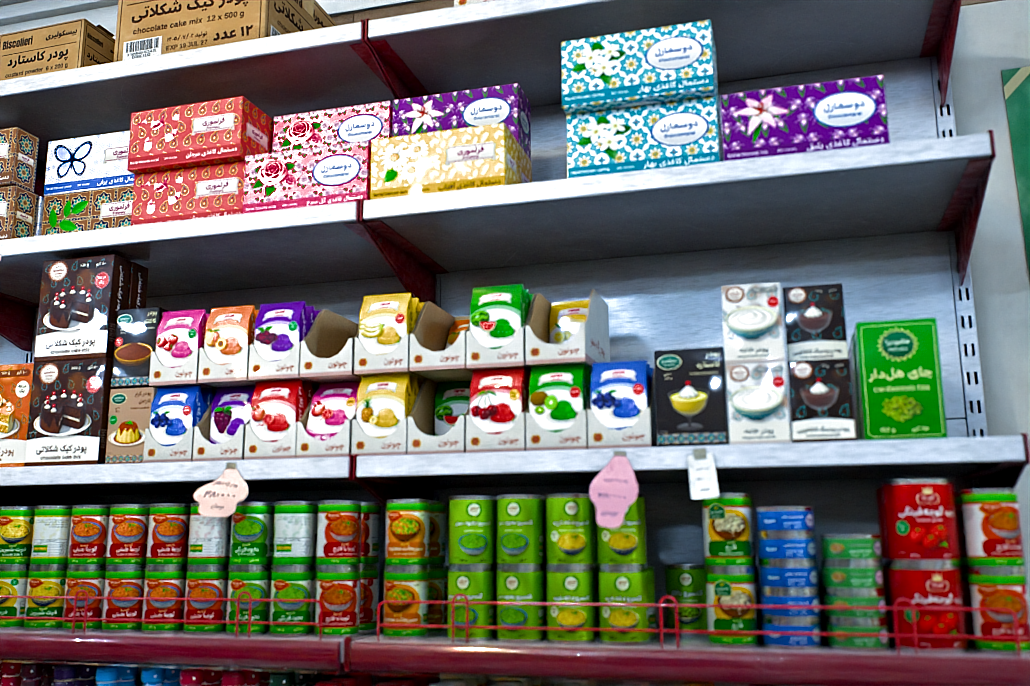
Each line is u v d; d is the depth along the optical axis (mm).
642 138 1556
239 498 1604
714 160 1516
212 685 1668
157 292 2129
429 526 1579
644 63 1550
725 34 1714
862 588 1344
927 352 1377
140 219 1826
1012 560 1301
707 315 1820
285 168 1735
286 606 1577
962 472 1520
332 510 1586
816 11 1641
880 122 1456
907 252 1741
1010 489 1322
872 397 1386
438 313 1738
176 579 1662
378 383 1617
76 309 1809
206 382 1695
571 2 1620
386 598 1540
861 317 1742
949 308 1703
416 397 1627
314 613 1648
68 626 1682
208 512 1593
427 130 1775
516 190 1582
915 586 1328
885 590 1463
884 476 1611
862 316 1742
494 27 1686
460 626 1480
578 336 1521
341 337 1805
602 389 1499
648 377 1523
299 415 1650
